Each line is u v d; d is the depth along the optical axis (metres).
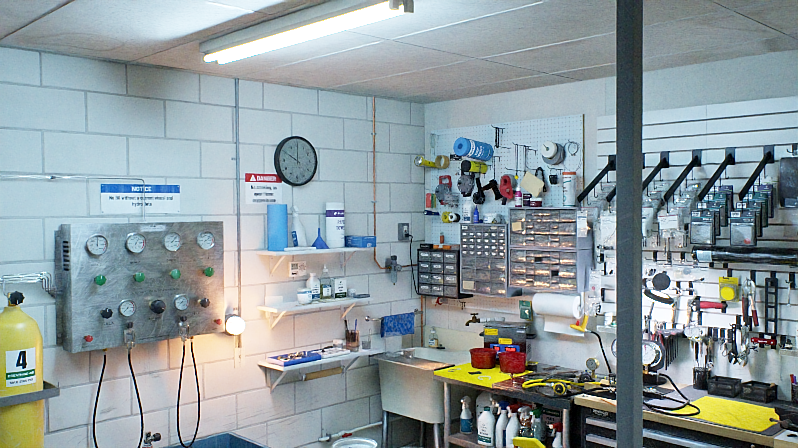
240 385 4.201
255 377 4.271
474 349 4.486
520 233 4.433
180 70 3.899
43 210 3.448
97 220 3.623
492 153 4.753
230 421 4.159
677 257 3.904
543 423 4.065
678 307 3.906
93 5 2.649
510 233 4.493
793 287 3.499
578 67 3.895
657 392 3.619
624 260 1.512
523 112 4.618
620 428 1.527
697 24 2.992
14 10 2.712
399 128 5.063
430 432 5.256
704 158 3.791
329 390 4.657
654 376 3.840
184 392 3.960
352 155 4.770
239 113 4.178
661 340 3.882
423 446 5.087
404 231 5.055
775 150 3.546
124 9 2.703
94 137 3.609
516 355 4.372
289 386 4.441
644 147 4.024
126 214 3.725
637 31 1.499
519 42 3.289
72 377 3.549
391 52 3.480
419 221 5.212
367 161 4.863
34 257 3.422
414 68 3.885
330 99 4.637
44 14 2.769
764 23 2.987
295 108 4.450
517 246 4.450
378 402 4.954
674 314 3.873
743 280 3.665
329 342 4.655
